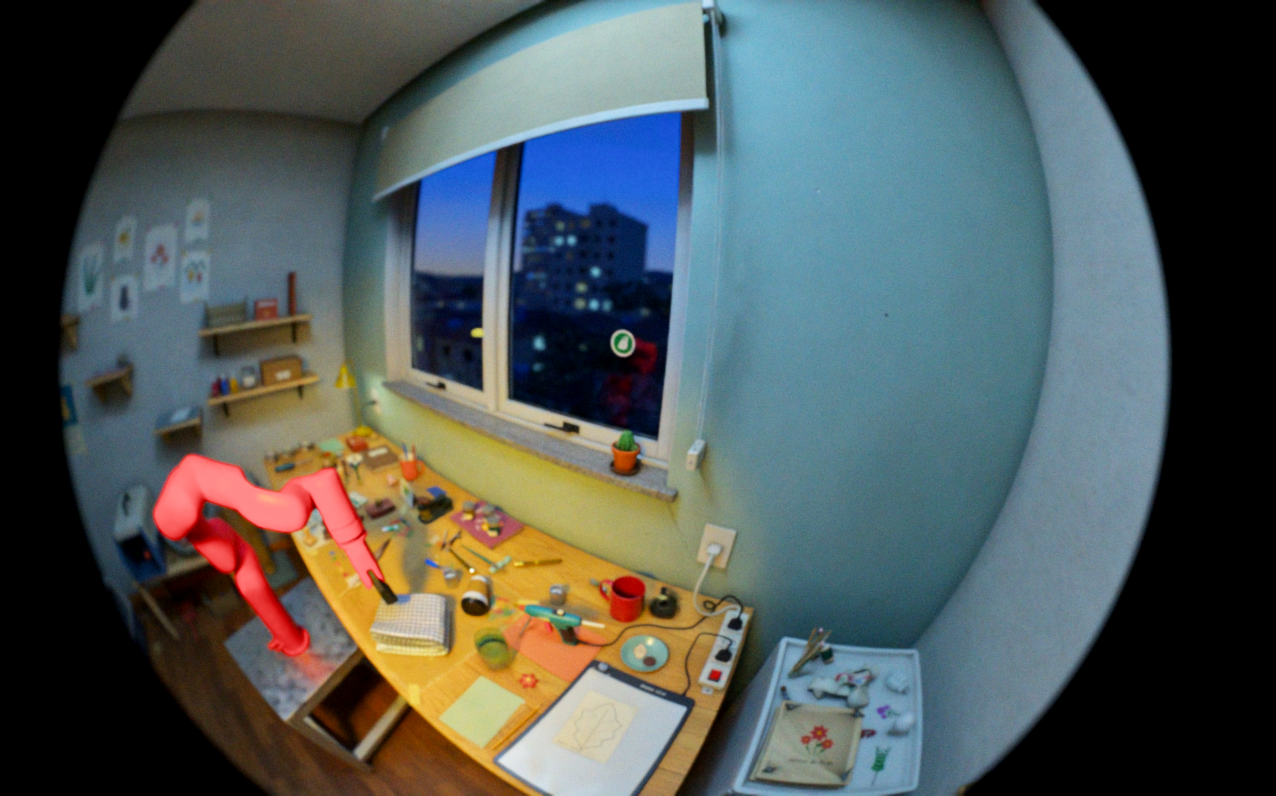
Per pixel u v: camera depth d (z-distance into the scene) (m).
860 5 0.341
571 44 0.641
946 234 0.420
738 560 0.730
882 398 0.540
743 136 0.582
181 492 0.216
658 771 0.292
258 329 1.142
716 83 0.523
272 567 1.011
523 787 0.238
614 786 0.257
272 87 0.635
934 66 0.312
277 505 0.357
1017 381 0.366
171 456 0.626
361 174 1.374
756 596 0.717
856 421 0.571
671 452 0.774
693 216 0.667
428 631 0.504
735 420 0.694
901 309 0.499
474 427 1.051
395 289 1.345
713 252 0.662
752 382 0.666
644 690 0.482
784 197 0.573
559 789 0.242
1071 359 0.226
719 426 0.712
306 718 0.353
